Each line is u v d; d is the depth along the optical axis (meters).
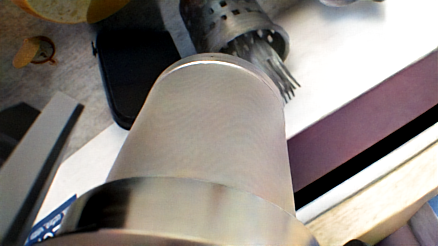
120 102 0.379
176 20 0.489
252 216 0.068
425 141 0.244
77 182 0.566
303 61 0.557
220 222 0.063
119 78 0.393
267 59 0.430
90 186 0.558
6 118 0.051
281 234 0.070
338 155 0.503
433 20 0.542
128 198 0.063
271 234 0.068
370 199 0.232
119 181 0.067
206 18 0.419
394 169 0.243
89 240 0.050
